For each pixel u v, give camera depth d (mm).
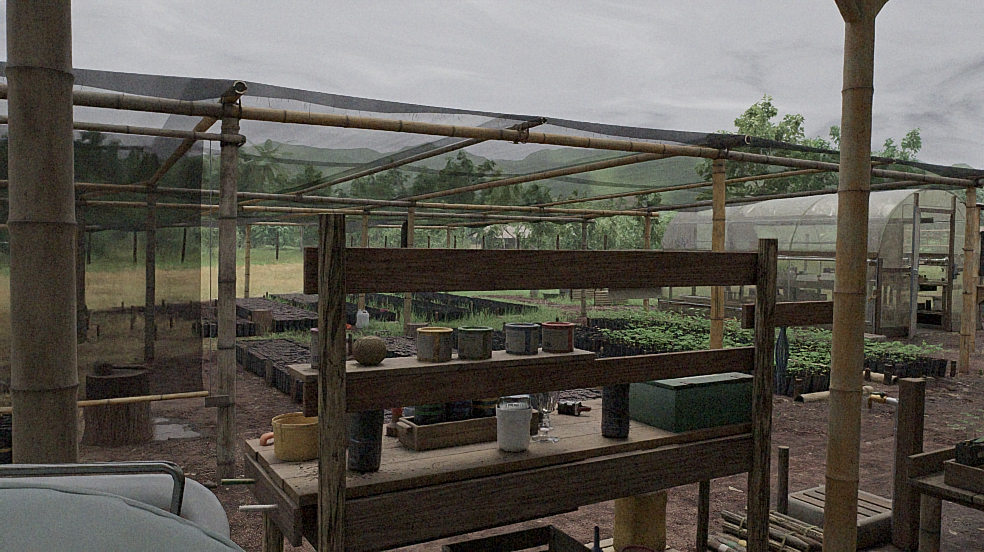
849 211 2437
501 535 2476
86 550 531
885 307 13941
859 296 2435
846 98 2444
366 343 1841
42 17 1245
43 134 1253
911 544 3383
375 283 1783
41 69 1245
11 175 1254
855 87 2415
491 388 1962
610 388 2258
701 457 2342
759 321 2436
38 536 529
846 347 2448
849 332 2444
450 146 5924
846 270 2445
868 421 5929
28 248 1253
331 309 1665
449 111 4507
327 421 1676
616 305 17280
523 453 2089
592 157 6602
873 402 6676
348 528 1754
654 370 2253
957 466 2348
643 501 2657
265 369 7304
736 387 2478
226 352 4165
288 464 1952
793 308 2811
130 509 565
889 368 7541
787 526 3007
